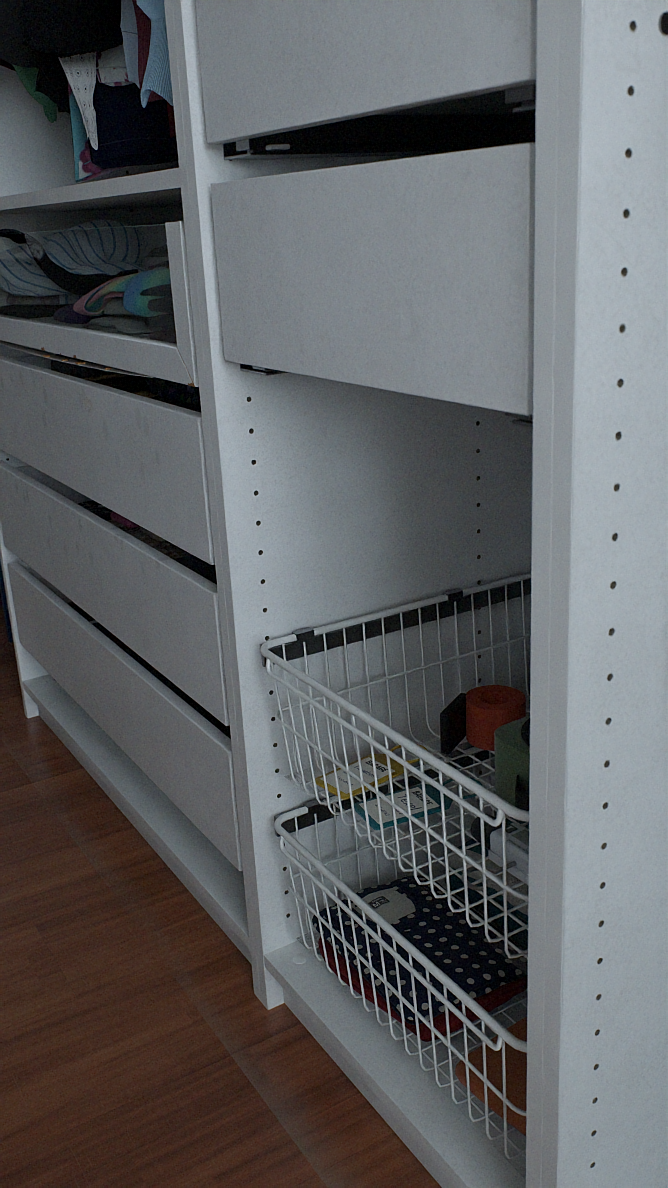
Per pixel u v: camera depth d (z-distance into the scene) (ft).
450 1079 3.257
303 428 3.677
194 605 4.046
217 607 3.883
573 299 2.025
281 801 4.036
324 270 2.794
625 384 2.139
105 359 4.310
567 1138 2.695
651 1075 2.818
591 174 1.962
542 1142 2.740
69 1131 3.744
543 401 2.154
